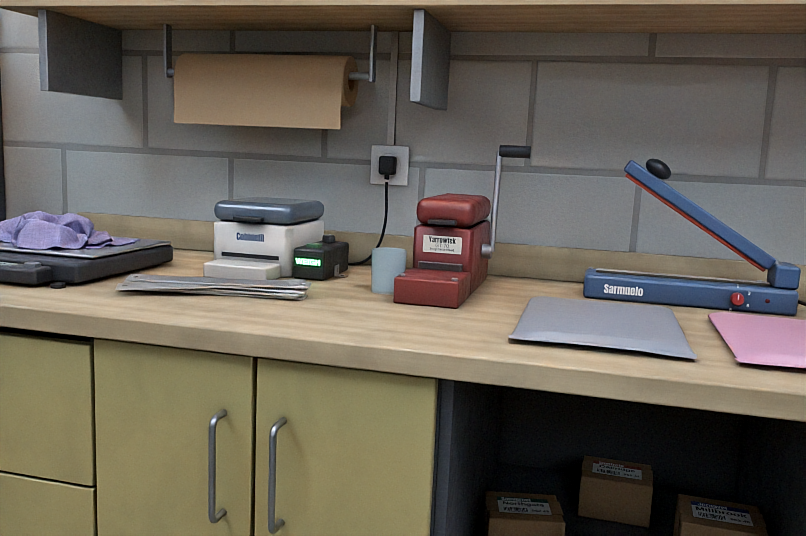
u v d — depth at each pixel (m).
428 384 0.979
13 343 1.134
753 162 1.452
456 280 1.229
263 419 1.046
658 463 1.563
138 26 1.677
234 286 1.242
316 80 1.513
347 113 1.640
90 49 1.643
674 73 1.465
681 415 1.538
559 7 1.254
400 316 1.153
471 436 1.193
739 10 1.212
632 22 1.358
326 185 1.675
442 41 1.480
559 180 1.549
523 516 1.277
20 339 1.130
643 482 1.387
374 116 1.626
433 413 0.983
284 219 1.425
